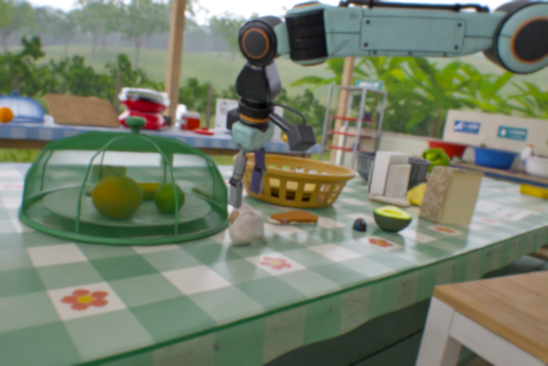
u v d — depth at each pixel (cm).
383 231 76.5
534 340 41.3
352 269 54.4
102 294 38.9
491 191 161.4
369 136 449.3
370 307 52.7
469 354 95.1
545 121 323.1
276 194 90.5
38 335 30.7
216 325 36.6
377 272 54.5
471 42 38.9
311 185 96.4
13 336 30.1
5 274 39.7
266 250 57.4
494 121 355.7
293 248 59.8
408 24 39.0
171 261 49.2
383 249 65.1
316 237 66.9
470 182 90.0
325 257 57.7
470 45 39.0
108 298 38.3
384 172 111.7
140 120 63.8
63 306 35.6
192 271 47.0
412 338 99.7
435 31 38.9
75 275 42.0
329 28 40.0
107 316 35.1
